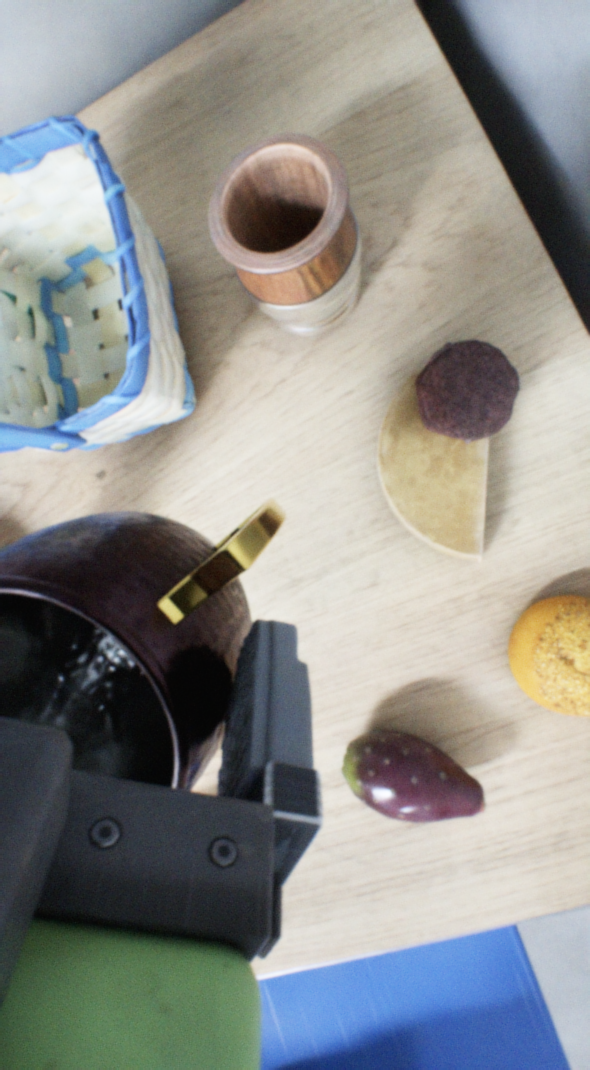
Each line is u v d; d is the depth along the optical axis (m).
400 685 0.359
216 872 0.077
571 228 0.403
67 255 0.405
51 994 0.061
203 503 0.403
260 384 0.394
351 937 0.361
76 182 0.342
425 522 0.332
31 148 0.316
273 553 0.387
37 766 0.061
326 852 0.368
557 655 0.303
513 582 0.343
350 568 0.371
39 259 0.402
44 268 0.409
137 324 0.289
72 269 0.419
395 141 0.374
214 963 0.068
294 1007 0.430
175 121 0.422
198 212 0.414
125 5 0.398
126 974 0.064
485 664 0.345
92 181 0.342
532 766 0.335
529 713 0.337
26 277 0.406
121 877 0.073
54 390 0.406
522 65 0.371
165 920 0.071
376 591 0.366
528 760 0.336
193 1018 0.063
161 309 0.349
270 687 0.117
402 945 0.352
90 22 0.400
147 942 0.069
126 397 0.295
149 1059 0.059
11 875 0.052
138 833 0.079
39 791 0.059
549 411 0.341
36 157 0.322
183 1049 0.060
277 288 0.315
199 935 0.072
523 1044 0.384
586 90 0.316
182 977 0.066
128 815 0.080
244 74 0.408
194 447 0.406
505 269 0.351
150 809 0.082
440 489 0.330
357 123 0.382
